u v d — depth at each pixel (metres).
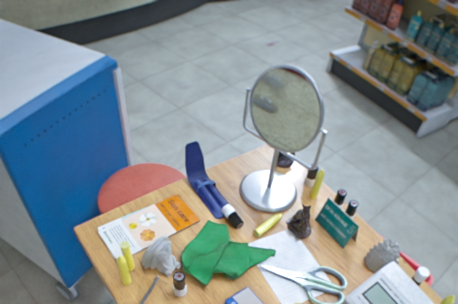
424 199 2.024
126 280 0.773
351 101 2.463
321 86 2.535
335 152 2.169
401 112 2.330
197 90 2.424
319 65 2.692
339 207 0.833
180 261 0.822
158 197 0.911
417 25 1.965
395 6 2.006
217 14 3.079
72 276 1.485
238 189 0.935
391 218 1.934
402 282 0.732
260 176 0.941
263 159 0.996
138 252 0.829
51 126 1.011
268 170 0.958
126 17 2.730
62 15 2.461
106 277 0.795
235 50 2.737
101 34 2.728
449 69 1.928
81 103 1.053
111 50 2.684
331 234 0.874
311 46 2.849
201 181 0.936
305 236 0.860
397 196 2.019
